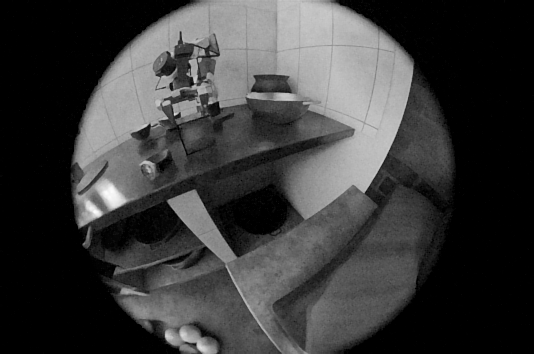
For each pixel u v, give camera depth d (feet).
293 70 1.818
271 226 3.156
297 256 1.067
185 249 1.556
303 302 0.408
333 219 1.342
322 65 1.343
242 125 1.321
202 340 1.029
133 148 1.137
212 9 0.819
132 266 1.139
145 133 1.223
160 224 1.804
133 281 1.446
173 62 0.660
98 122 0.920
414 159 0.829
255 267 1.000
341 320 0.251
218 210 3.605
